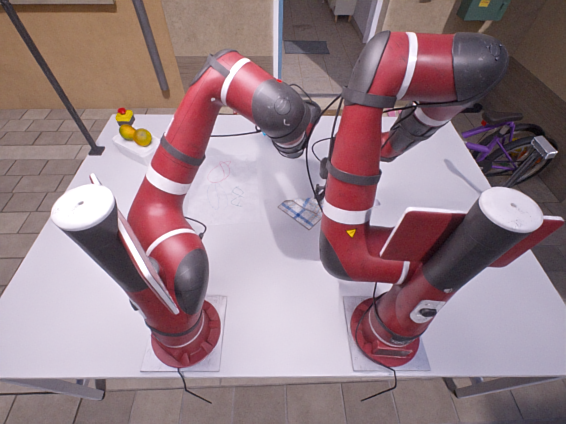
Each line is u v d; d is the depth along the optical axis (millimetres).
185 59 2654
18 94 2880
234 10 2364
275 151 1421
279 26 2700
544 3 2406
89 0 2242
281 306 947
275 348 867
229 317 922
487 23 2513
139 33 2489
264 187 1272
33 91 2861
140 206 678
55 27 2430
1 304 933
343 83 3403
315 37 4208
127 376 814
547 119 2406
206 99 593
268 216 1174
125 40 2528
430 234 503
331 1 4563
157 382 1496
